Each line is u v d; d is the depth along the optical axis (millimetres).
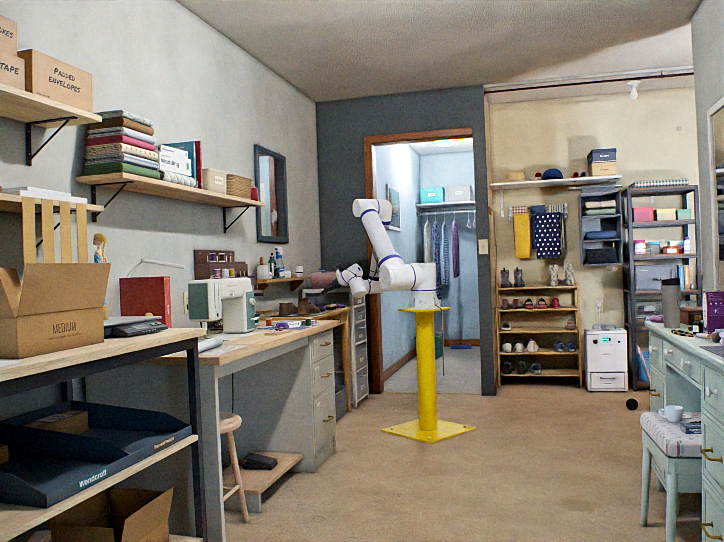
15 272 1817
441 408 4467
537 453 3323
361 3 3224
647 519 2402
